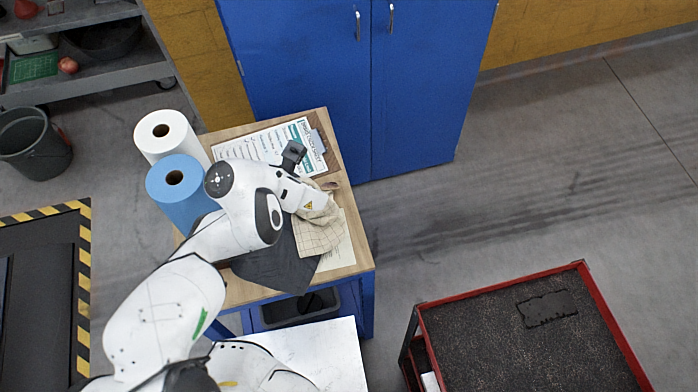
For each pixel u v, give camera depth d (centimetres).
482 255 208.9
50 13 217.6
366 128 188.8
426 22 148.7
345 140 192.2
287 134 139.2
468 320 110.2
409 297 201.0
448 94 183.7
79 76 241.3
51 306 201.8
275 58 145.3
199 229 87.9
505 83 255.9
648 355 186.3
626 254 206.6
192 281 64.0
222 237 86.4
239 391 74.8
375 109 179.8
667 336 189.4
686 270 202.1
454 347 107.4
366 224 218.4
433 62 165.6
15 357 191.9
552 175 227.1
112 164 240.4
